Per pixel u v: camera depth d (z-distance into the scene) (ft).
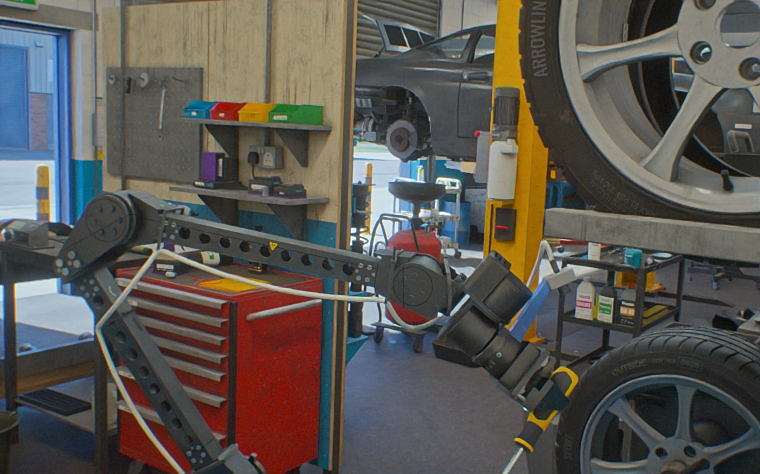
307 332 10.105
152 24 11.704
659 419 7.156
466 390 15.234
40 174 23.335
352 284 11.611
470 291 3.108
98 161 21.151
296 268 3.231
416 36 24.990
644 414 7.228
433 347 17.291
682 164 3.756
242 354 9.189
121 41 11.972
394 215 17.236
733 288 27.819
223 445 9.293
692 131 3.558
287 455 10.058
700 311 23.657
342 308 10.441
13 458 11.212
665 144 3.585
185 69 11.312
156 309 9.567
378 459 11.839
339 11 9.815
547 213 3.625
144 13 11.778
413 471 11.487
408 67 21.586
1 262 11.588
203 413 9.433
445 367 16.652
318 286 10.181
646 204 3.630
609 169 3.691
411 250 17.460
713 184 3.587
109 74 12.246
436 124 21.153
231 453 3.450
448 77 20.902
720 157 18.675
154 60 11.753
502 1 17.549
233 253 3.258
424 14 32.593
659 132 4.522
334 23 9.874
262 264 10.376
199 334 9.195
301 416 10.198
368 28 29.670
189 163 11.446
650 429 6.325
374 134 23.447
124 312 3.372
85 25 20.370
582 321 14.548
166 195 11.882
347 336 11.426
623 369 6.274
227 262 10.834
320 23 9.994
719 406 6.857
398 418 13.564
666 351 6.086
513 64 17.543
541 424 3.146
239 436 9.304
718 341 6.095
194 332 9.248
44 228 11.011
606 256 15.791
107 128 12.393
